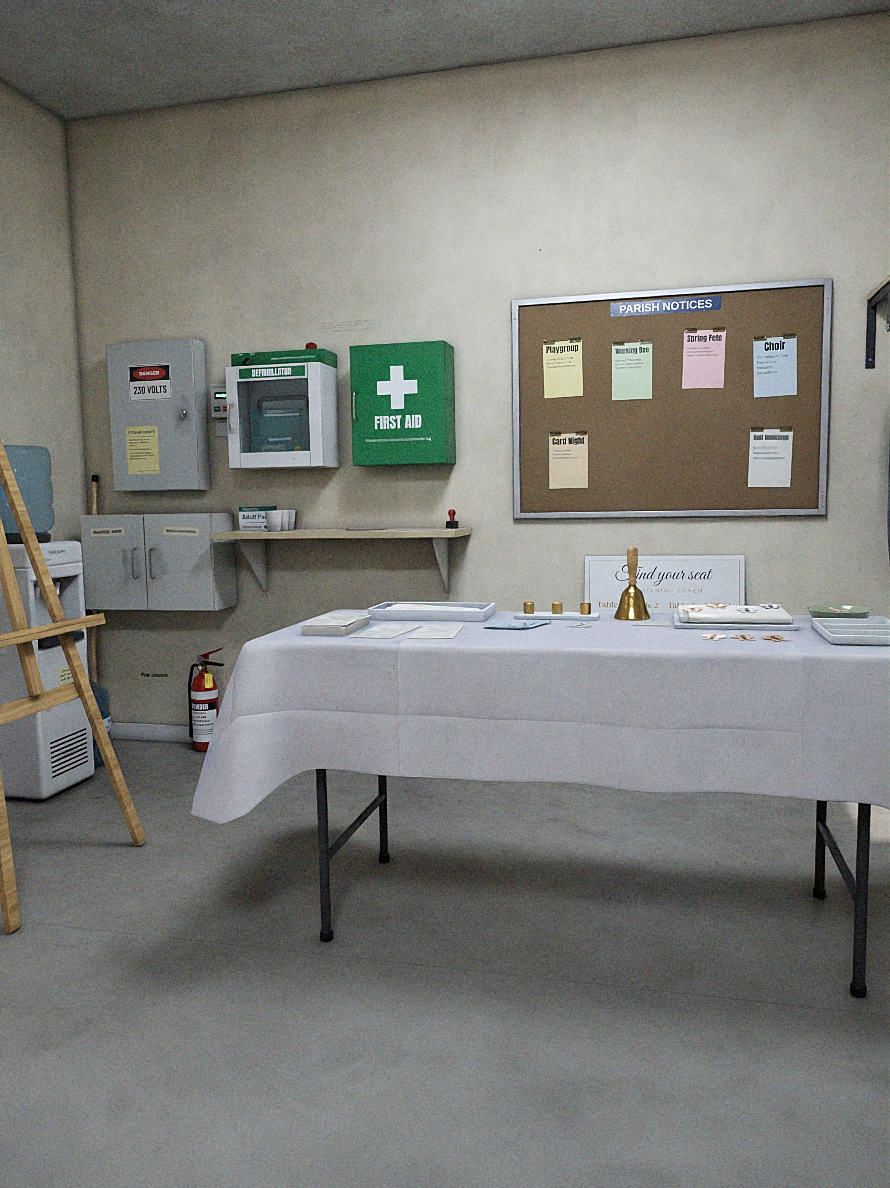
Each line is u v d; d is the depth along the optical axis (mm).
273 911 2350
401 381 3455
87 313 3920
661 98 3285
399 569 3710
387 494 3688
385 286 3599
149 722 4064
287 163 3639
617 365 3408
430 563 3677
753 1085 1626
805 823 2904
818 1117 1540
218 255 3750
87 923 2302
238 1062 1720
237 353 3777
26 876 2600
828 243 3206
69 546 3349
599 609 3497
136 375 3772
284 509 3802
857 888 1883
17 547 3140
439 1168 1439
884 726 1773
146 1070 1701
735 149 3245
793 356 3260
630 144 3326
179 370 3724
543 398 3487
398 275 3582
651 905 2345
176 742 4023
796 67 3171
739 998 1907
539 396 3490
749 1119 1538
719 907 2327
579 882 2492
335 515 3751
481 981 1992
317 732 2072
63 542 3332
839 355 3236
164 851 2768
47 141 3741
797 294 3237
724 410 3337
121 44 3216
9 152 3523
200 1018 1869
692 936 2177
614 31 3188
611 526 3490
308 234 3650
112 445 3833
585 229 3396
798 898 2370
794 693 1809
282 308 3709
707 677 1850
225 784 2006
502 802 3156
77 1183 1421
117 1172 1443
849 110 3146
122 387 3793
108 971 2063
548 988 1959
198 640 3962
